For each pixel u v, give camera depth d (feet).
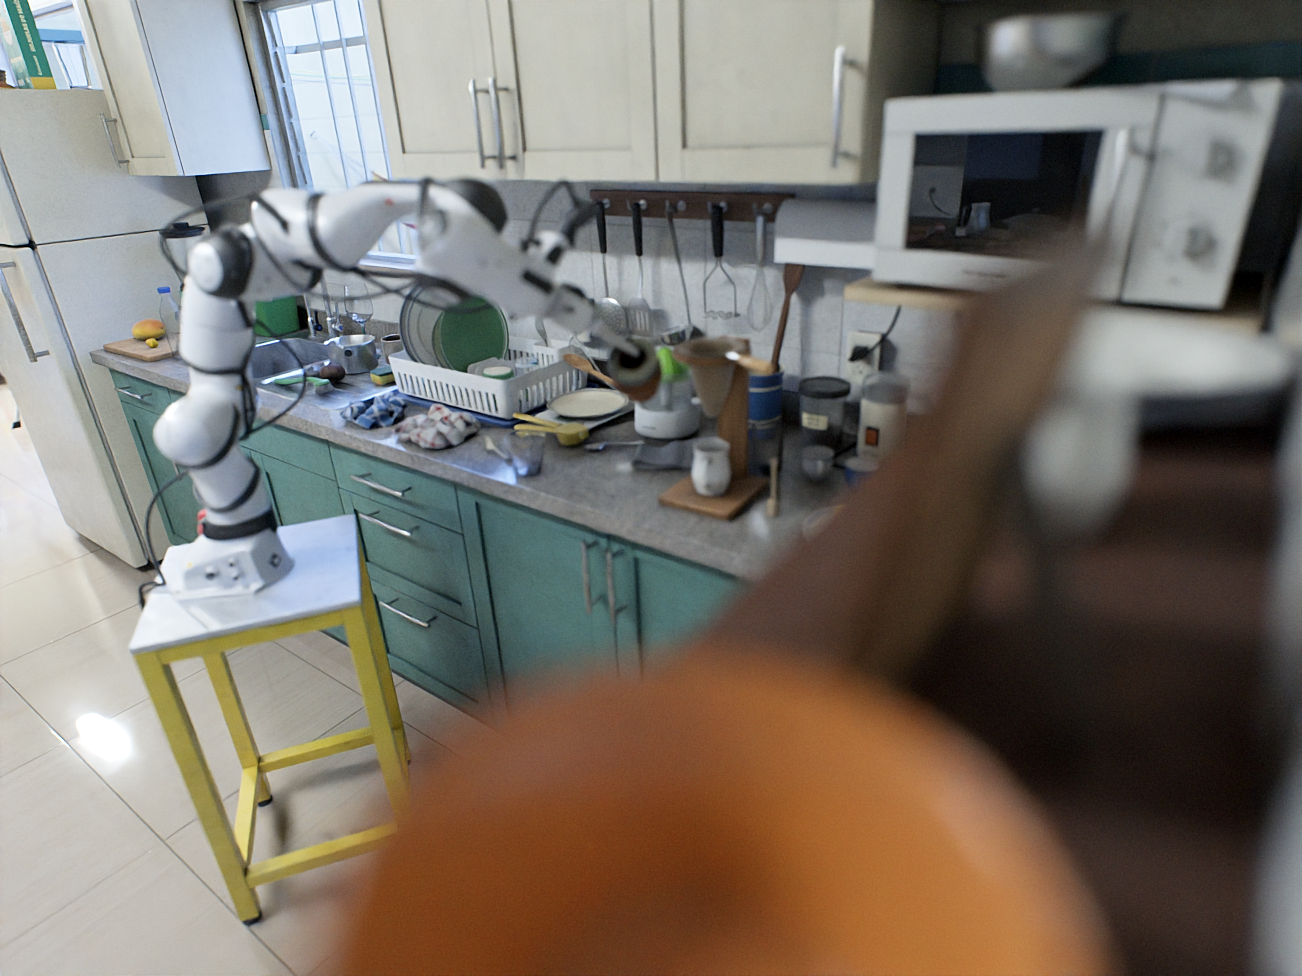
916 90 4.392
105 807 6.596
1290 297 2.604
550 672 6.000
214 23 8.115
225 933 5.508
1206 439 1.780
